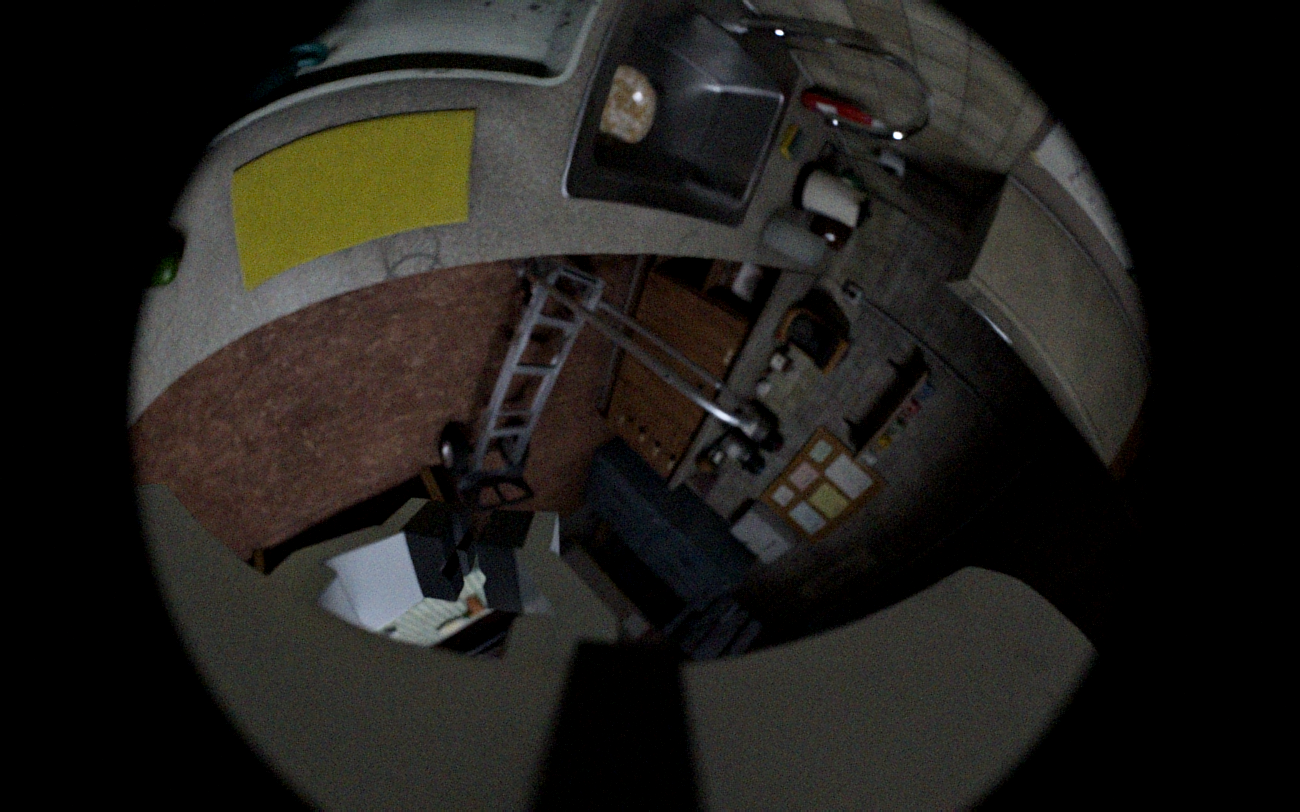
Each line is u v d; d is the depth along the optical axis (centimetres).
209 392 34.7
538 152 28.5
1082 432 25.2
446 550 5.2
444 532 5.2
